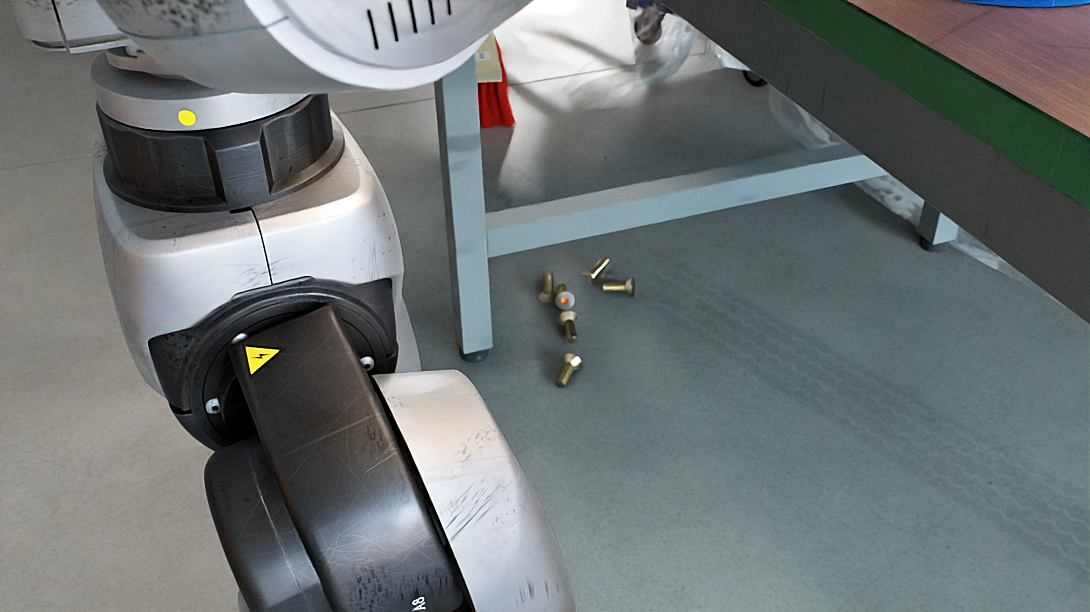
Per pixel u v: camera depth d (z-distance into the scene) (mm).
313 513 353
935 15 423
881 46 423
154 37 174
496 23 194
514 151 2073
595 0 2778
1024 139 359
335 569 354
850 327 1581
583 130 2145
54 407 1462
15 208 1921
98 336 1595
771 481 1321
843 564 1210
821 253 1751
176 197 387
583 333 1581
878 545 1232
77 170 2039
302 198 394
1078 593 1170
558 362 1524
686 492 1308
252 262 382
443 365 1523
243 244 377
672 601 1171
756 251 1759
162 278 373
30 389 1495
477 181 1358
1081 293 363
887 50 420
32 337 1596
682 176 1520
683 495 1303
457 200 1363
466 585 379
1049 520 1259
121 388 1493
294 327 395
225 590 1194
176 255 371
